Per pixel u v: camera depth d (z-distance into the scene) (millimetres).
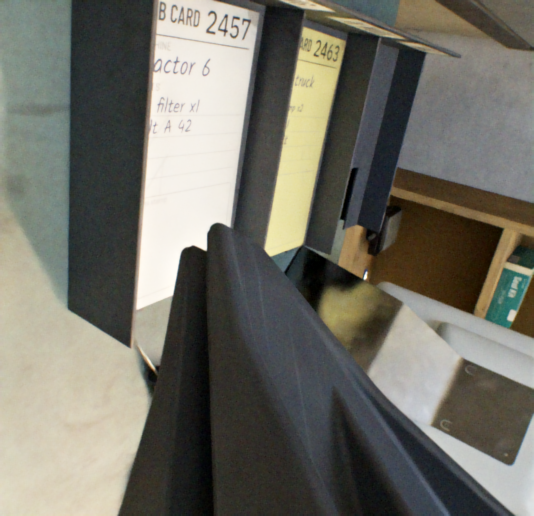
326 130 451
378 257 1479
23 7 230
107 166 260
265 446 56
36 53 242
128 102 241
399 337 477
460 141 1288
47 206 277
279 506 51
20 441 319
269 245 434
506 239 1017
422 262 1406
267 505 52
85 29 246
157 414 76
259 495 54
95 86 252
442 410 462
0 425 302
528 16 611
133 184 252
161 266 325
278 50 327
